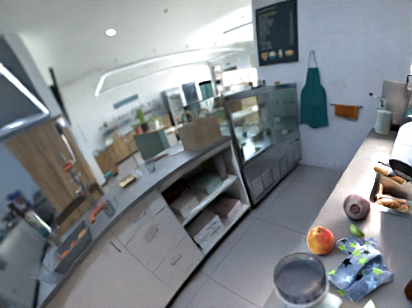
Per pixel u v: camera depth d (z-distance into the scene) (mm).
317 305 295
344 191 707
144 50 1780
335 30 1340
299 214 1922
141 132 2077
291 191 2228
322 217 600
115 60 1338
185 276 1190
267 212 1945
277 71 1872
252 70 4512
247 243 1626
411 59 1315
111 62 1326
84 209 904
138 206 744
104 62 1147
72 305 299
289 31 1440
